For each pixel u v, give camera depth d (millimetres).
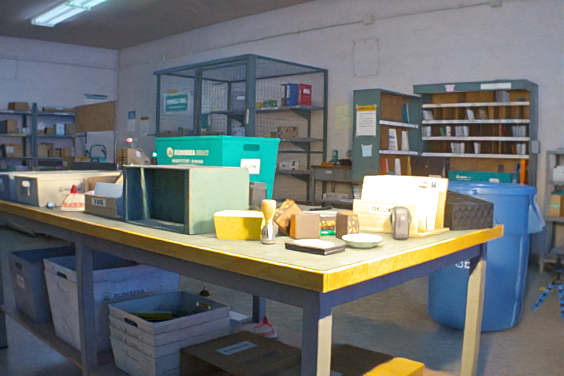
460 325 3021
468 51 5354
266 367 1592
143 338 1693
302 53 6905
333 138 6620
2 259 4716
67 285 1966
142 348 1701
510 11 5005
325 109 6612
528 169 4748
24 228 6317
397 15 5889
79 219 1701
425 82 5723
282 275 1071
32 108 8378
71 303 1963
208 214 1465
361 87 6304
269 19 7285
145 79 9420
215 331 1835
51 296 2093
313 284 1017
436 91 5194
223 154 2107
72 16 7340
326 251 1166
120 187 1781
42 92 8984
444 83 5124
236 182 1535
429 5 5629
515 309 2994
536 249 4945
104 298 1972
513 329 3005
